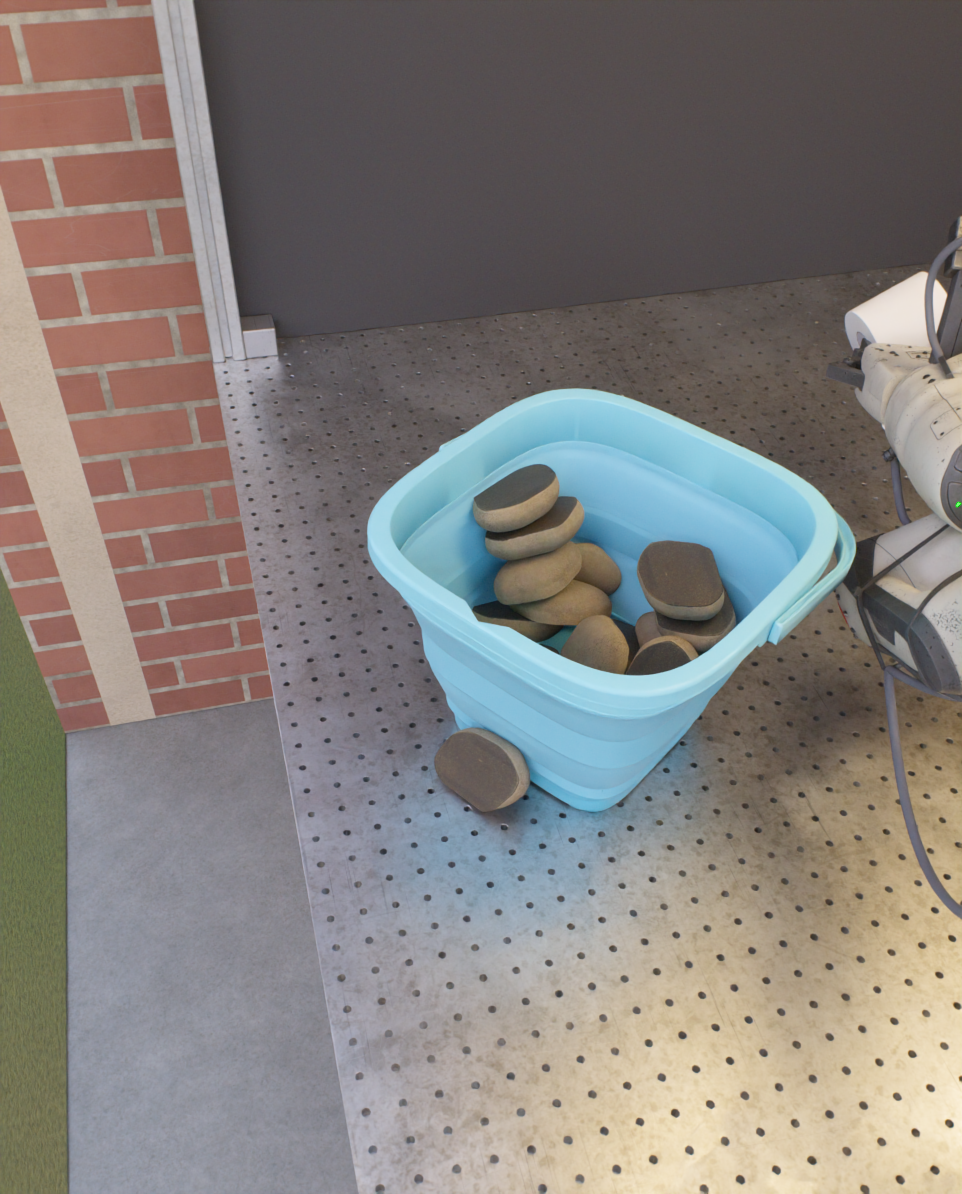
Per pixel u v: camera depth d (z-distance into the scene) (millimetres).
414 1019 801
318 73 1208
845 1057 790
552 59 1259
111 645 1807
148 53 1218
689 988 823
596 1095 768
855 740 988
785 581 791
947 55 1370
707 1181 731
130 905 1703
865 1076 782
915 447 848
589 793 893
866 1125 758
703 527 939
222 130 1225
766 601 777
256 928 1680
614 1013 808
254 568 1124
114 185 1307
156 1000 1600
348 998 811
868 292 1525
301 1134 1478
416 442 1276
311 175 1283
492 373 1376
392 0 1176
